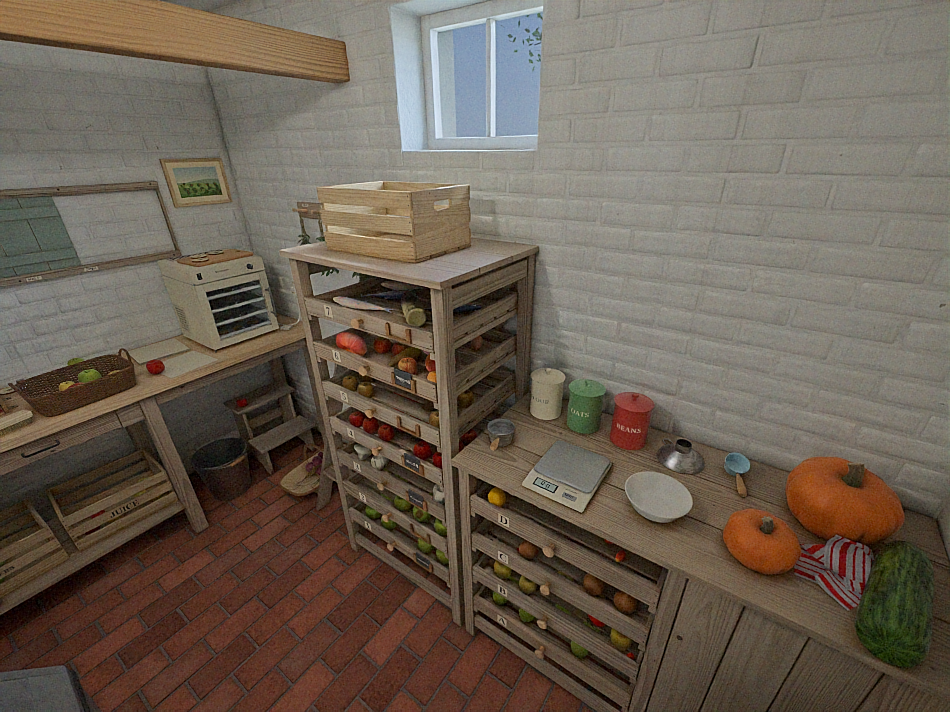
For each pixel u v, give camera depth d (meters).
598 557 1.185
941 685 0.773
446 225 1.341
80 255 1.974
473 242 1.540
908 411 1.071
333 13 1.613
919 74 0.856
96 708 1.121
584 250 1.397
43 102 1.762
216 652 1.707
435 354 1.230
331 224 1.393
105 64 1.884
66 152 1.855
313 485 2.515
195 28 1.245
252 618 1.830
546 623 1.421
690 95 1.082
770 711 1.030
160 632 1.781
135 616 1.846
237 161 2.340
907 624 0.774
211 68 2.166
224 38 1.309
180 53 1.231
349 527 2.058
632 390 1.489
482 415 1.567
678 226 1.211
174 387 1.976
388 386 1.734
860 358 1.086
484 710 1.521
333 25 1.632
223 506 2.409
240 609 1.867
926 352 1.011
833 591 0.931
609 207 1.300
